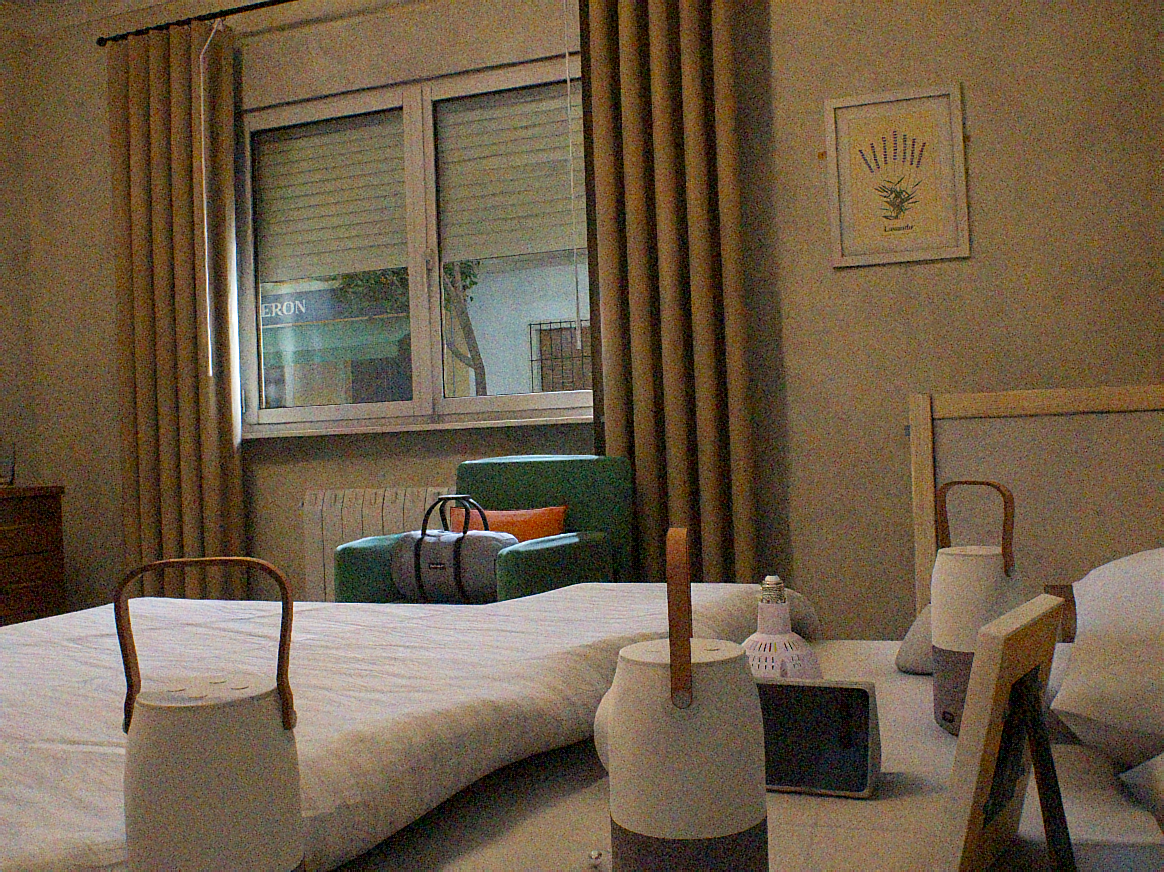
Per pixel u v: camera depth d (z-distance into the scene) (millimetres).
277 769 469
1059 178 2978
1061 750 851
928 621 1138
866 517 3162
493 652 1039
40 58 4203
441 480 3619
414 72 3631
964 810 562
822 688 796
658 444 3233
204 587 3697
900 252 3103
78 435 4140
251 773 458
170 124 3761
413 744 708
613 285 3163
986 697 554
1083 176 2957
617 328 3166
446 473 3613
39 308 4205
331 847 614
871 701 780
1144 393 1786
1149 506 1790
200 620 1538
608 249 3160
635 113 3136
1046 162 2989
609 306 3159
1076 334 2967
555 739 842
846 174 3164
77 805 606
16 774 671
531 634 1132
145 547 3726
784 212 3235
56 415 4177
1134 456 1797
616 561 2942
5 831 564
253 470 3868
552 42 3465
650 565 3124
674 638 498
